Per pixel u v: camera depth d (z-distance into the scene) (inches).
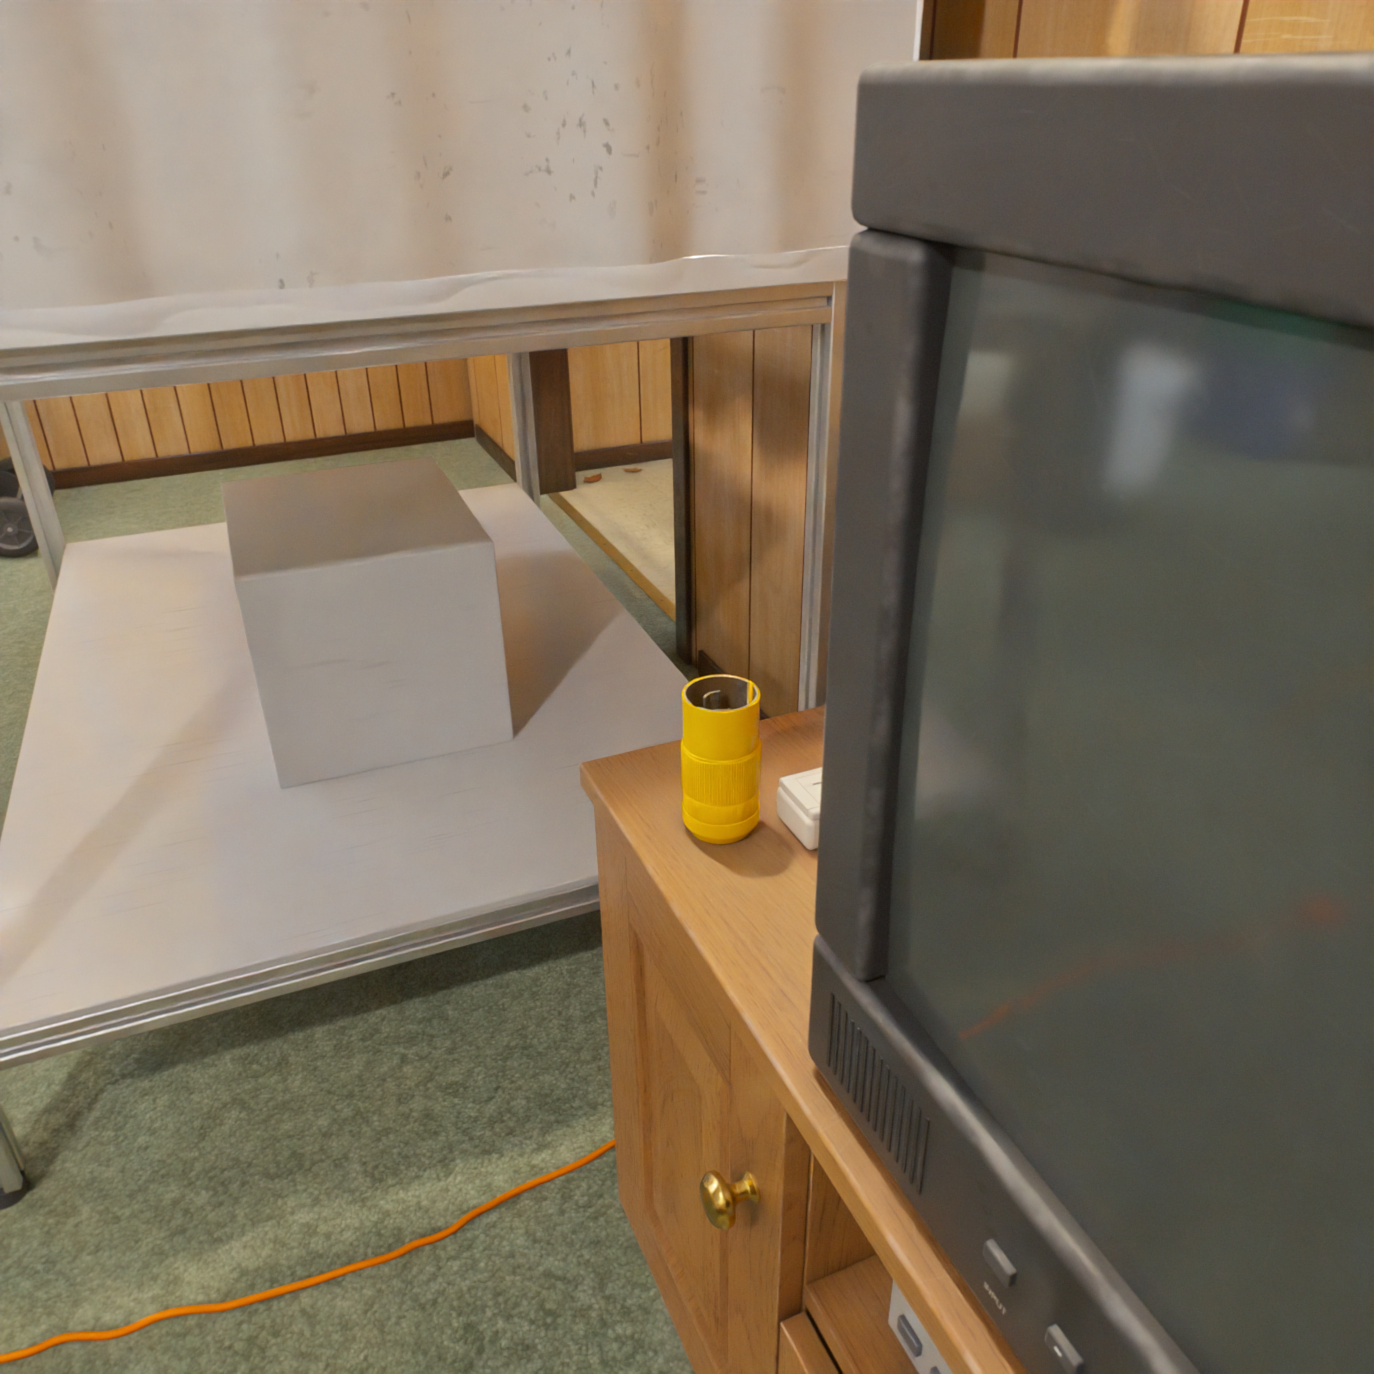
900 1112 19.72
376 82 32.11
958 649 16.03
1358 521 9.92
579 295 37.95
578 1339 40.65
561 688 64.85
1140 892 13.37
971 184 13.16
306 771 56.05
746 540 73.05
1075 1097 15.55
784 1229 26.18
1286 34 32.17
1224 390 11.01
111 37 29.73
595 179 35.55
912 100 13.85
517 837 52.23
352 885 49.27
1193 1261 13.94
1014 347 13.81
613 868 33.59
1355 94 8.80
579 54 33.90
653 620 93.93
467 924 48.23
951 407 15.22
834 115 38.31
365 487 62.05
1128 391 12.17
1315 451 10.20
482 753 58.73
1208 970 12.58
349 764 56.79
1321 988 11.18
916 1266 19.56
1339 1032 11.08
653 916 30.67
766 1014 24.82
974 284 14.37
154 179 31.47
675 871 29.30
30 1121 49.44
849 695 18.44
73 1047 43.58
